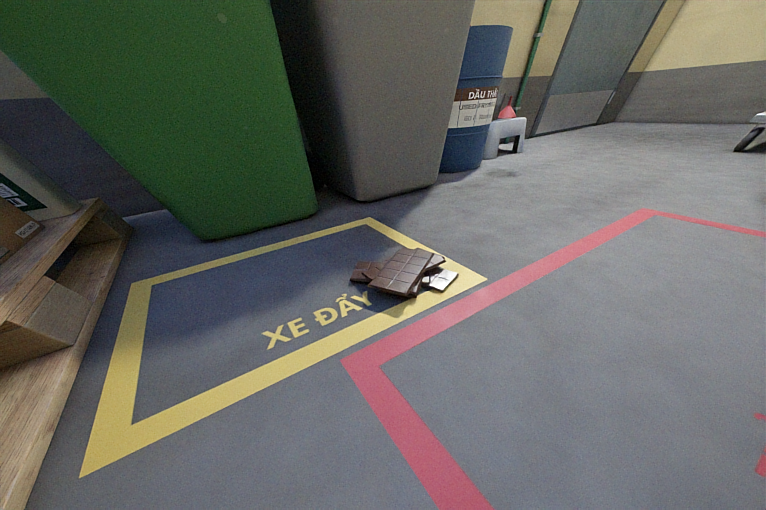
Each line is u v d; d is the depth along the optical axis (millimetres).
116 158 482
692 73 1869
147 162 501
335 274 538
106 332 434
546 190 896
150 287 539
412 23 559
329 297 475
